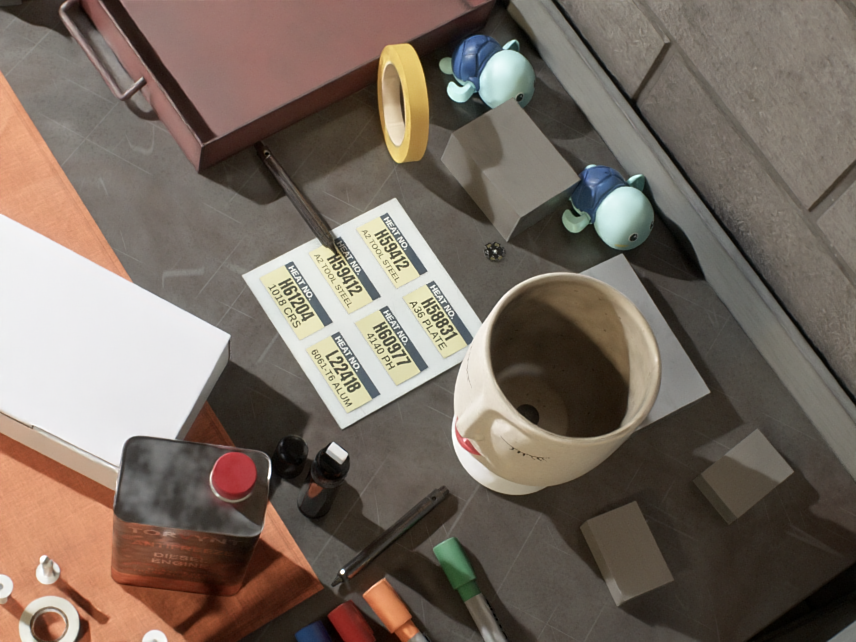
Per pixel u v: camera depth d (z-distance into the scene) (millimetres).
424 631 1261
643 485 1353
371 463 1311
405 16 1500
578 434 1292
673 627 1306
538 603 1290
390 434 1325
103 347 1240
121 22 1433
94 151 1378
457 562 1267
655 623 1304
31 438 1228
